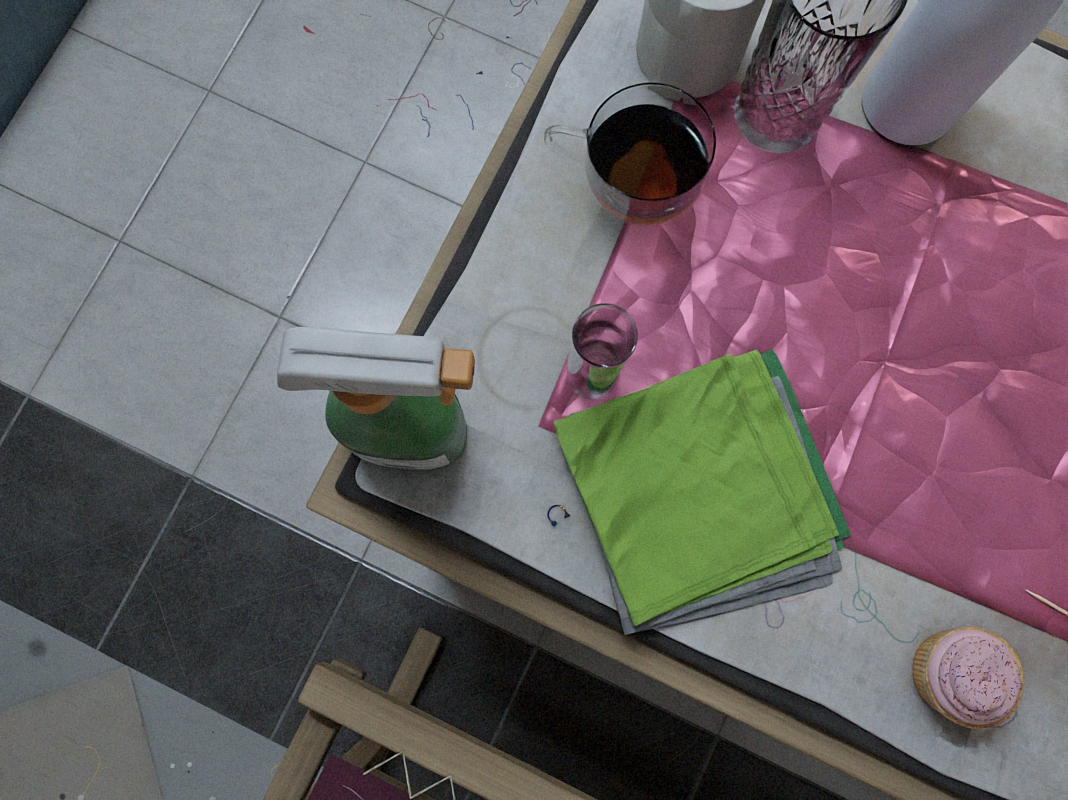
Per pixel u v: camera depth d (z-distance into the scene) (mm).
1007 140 668
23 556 1416
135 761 1360
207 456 1446
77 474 1440
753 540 600
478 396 632
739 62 657
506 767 677
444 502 618
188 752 1362
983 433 626
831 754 603
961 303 644
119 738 1366
